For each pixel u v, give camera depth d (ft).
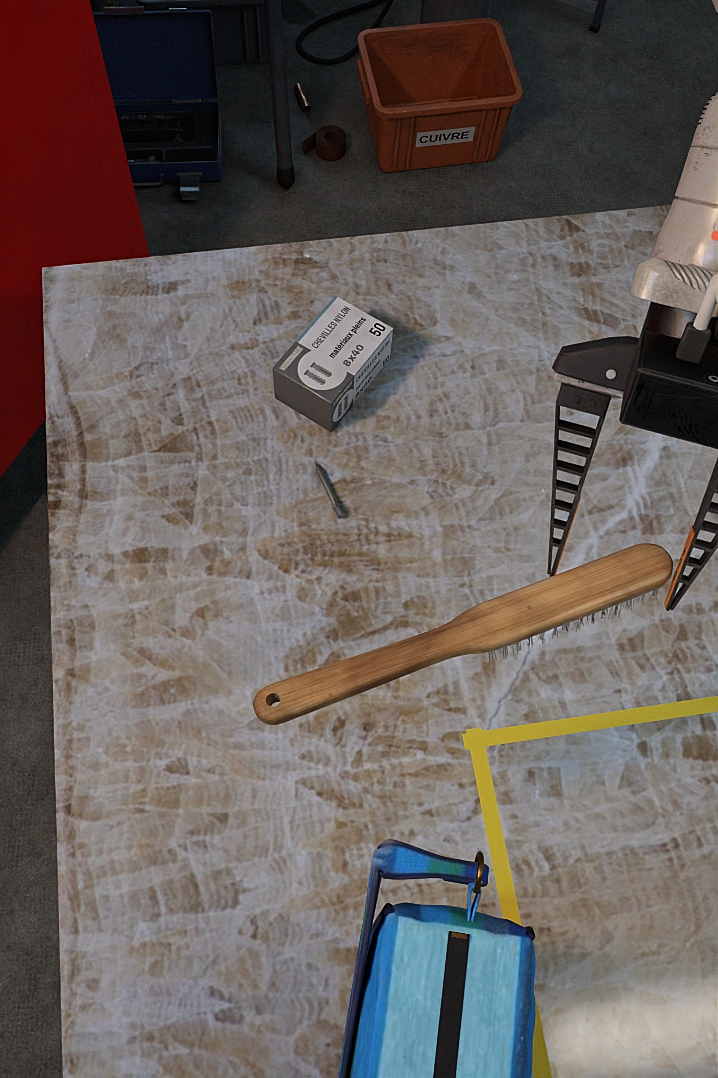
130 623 2.772
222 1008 2.370
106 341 3.170
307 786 2.596
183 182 6.722
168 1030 2.347
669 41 7.567
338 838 2.543
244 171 6.887
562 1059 2.345
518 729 2.676
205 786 2.589
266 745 2.639
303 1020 2.364
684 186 1.728
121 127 6.859
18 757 5.143
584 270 3.348
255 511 2.930
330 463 3.006
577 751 2.656
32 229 4.563
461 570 2.869
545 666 2.754
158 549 2.869
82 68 4.390
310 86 7.253
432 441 3.048
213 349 3.169
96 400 3.076
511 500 2.970
